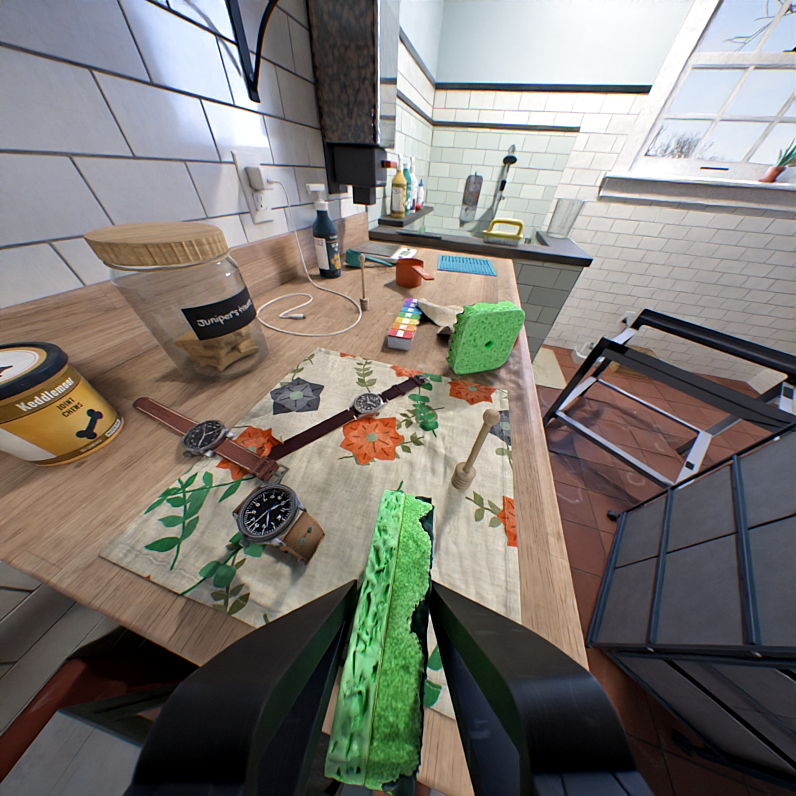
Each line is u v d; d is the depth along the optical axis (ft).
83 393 0.779
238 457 0.831
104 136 1.001
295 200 2.066
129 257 0.762
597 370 5.345
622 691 2.470
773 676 1.435
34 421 0.686
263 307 1.719
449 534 0.703
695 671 1.800
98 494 0.733
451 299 2.025
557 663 0.175
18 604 1.087
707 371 6.800
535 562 0.668
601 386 6.188
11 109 0.802
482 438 0.629
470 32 4.306
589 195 5.206
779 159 4.263
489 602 0.596
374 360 1.323
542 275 3.198
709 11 3.581
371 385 1.164
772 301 5.482
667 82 4.051
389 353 1.381
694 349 6.537
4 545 0.628
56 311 0.950
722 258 5.261
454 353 1.177
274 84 1.644
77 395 0.760
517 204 5.602
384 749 0.245
